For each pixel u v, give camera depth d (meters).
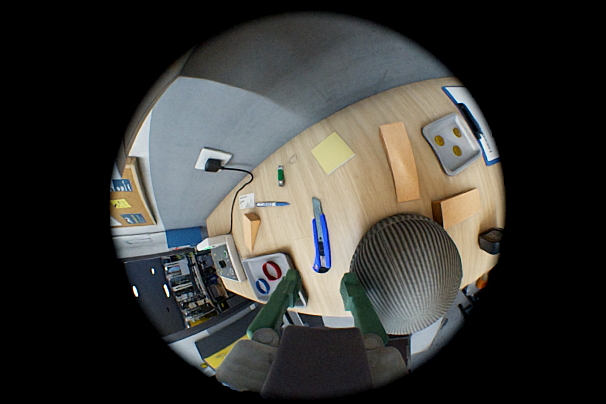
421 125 0.152
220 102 0.131
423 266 0.076
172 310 2.080
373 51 0.081
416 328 0.057
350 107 0.226
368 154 0.218
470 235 0.103
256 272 0.402
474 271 0.079
